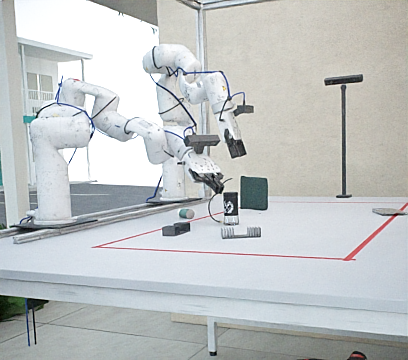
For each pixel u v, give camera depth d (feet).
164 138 5.775
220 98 6.154
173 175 7.435
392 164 9.109
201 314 3.086
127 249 4.225
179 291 3.088
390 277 3.053
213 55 10.182
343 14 9.137
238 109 6.030
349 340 9.781
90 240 4.734
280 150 9.875
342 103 7.914
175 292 3.099
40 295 3.556
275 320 2.907
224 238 4.576
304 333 10.117
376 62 9.015
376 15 8.926
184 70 6.561
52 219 5.266
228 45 10.037
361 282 2.960
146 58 7.073
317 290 2.821
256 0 8.270
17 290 3.633
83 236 4.984
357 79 7.746
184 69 6.576
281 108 9.772
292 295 2.816
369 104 9.142
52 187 5.233
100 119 6.138
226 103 6.170
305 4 9.374
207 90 6.197
